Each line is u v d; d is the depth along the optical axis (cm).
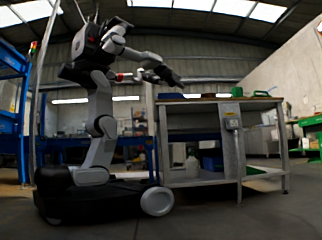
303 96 390.8
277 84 493.5
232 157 124.2
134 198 105.1
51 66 792.5
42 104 281.5
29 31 733.4
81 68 119.6
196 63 804.6
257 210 96.9
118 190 116.4
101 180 109.6
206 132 211.0
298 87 405.4
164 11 709.0
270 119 544.7
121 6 680.9
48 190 92.7
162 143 126.2
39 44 798.3
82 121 739.3
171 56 808.4
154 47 816.8
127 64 797.5
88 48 121.6
